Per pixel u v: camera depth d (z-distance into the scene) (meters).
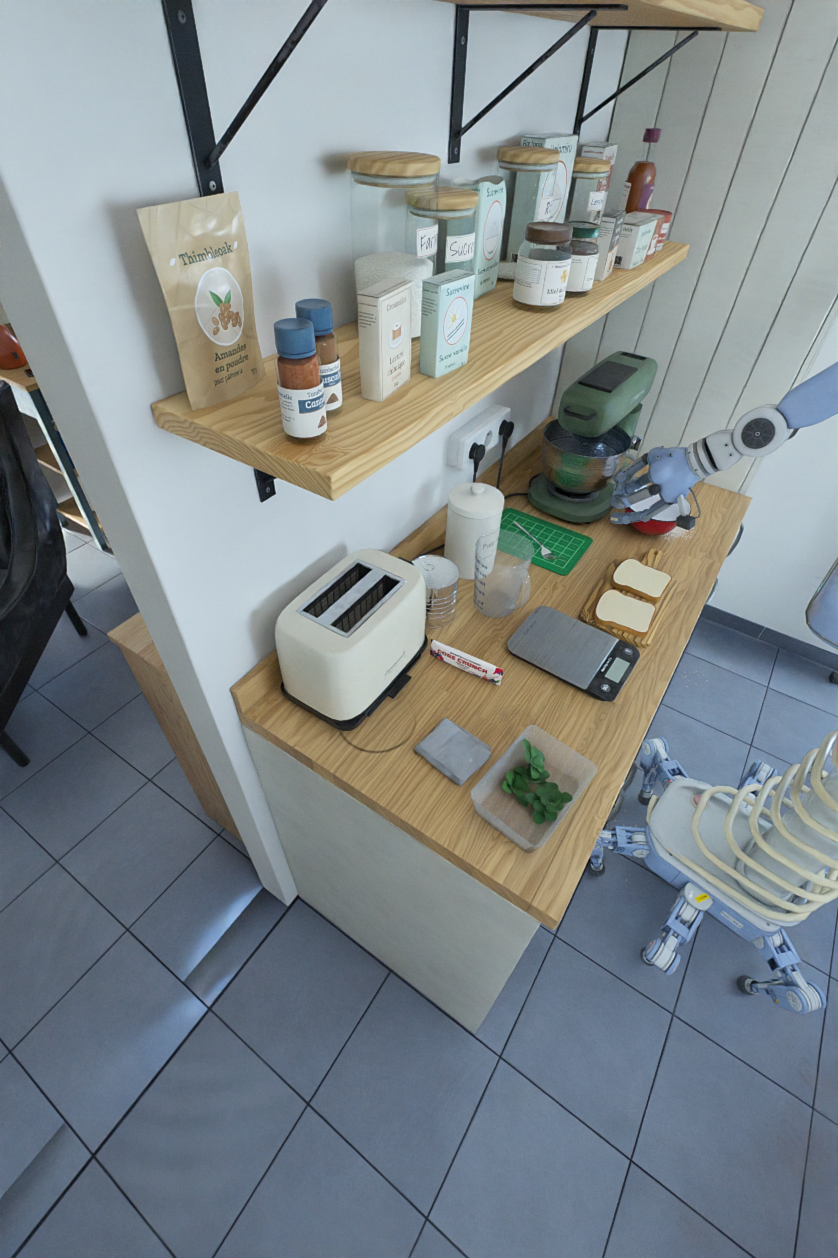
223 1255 1.144
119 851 1.713
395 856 0.963
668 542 1.370
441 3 0.716
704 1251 1.166
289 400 0.519
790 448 1.952
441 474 1.274
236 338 0.597
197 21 0.499
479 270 0.881
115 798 1.834
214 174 0.563
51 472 2.759
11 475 1.888
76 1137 1.262
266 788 1.164
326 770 0.912
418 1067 1.366
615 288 0.977
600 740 0.962
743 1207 1.213
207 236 0.536
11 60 0.411
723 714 2.142
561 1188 1.225
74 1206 1.186
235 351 0.602
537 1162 1.253
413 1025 1.425
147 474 0.647
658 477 0.911
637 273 1.053
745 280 1.267
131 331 0.564
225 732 0.992
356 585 0.940
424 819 0.853
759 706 2.173
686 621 1.176
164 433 0.643
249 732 1.012
